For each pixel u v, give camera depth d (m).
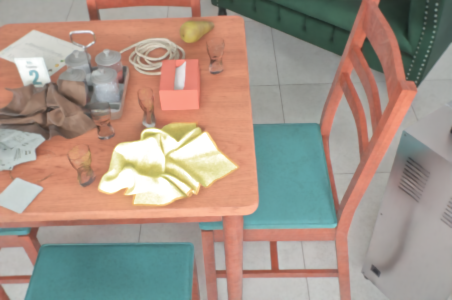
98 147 1.180
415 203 1.373
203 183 1.088
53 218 1.061
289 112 2.383
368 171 1.224
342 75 1.474
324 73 2.583
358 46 1.415
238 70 1.369
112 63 1.274
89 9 1.849
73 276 1.277
